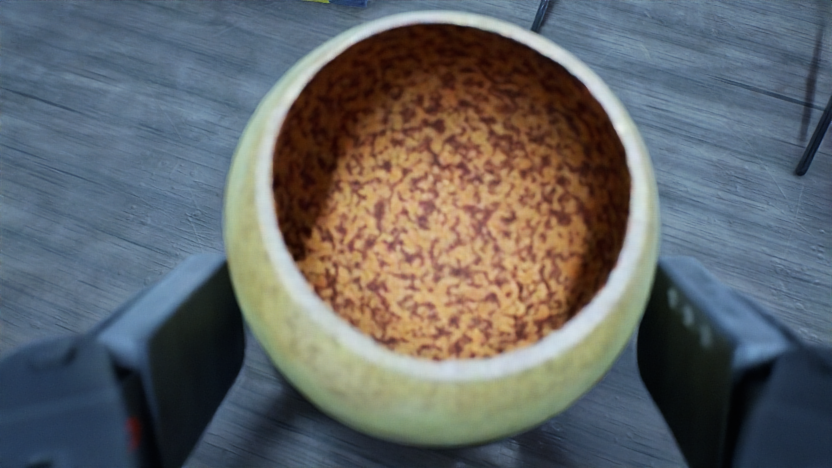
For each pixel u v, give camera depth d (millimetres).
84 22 318
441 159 146
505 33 104
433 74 132
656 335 106
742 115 301
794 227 268
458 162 146
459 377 86
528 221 143
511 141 140
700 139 292
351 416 97
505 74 127
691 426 90
